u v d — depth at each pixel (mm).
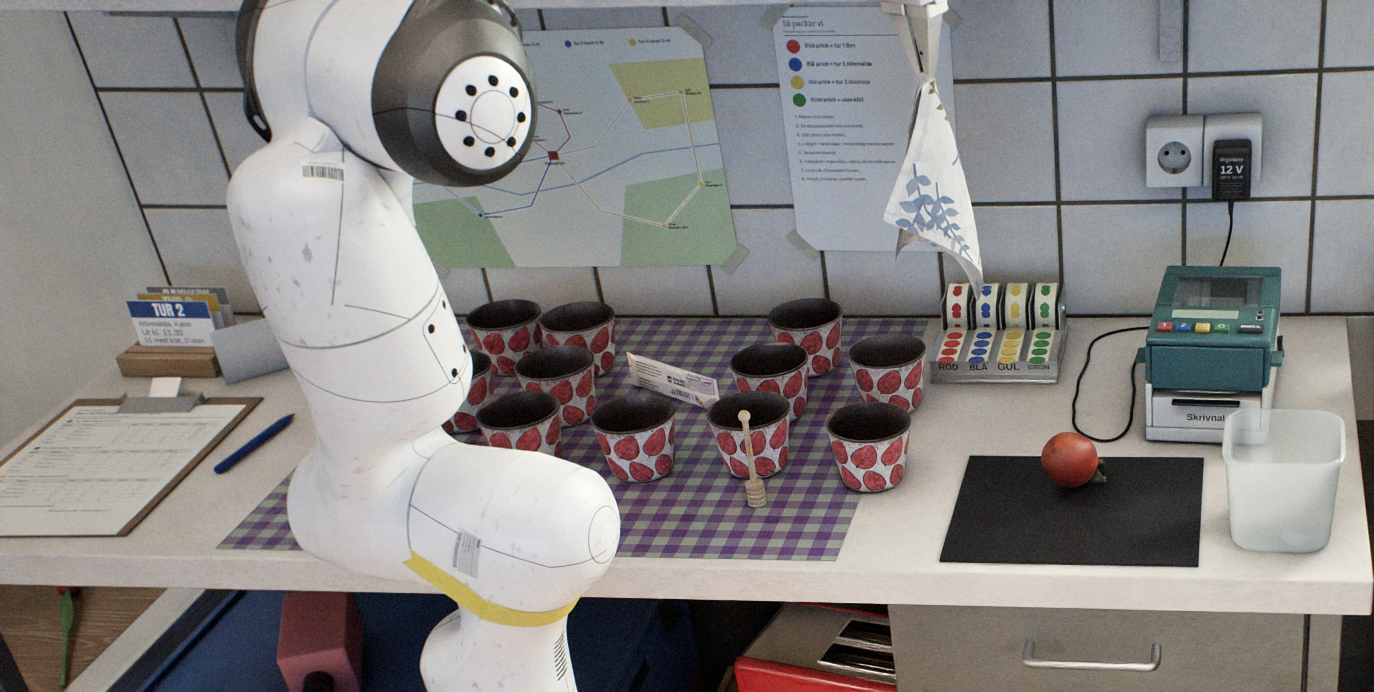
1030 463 1786
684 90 2015
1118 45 1915
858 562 1646
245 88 1087
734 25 1965
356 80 1018
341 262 1054
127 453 1939
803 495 1764
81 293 2297
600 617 2188
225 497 1844
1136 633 1653
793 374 1865
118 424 2005
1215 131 1905
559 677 1315
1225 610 1598
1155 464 1766
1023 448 1822
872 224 2074
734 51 1981
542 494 1186
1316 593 1573
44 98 2147
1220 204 2000
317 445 1185
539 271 2177
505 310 2085
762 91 2003
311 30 1037
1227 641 1643
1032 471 1771
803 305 2029
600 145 2069
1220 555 1613
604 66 2013
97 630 2360
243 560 1732
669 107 2029
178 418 2009
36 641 2346
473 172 1039
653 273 2155
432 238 2172
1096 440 1823
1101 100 1952
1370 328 2060
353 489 1183
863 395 1894
